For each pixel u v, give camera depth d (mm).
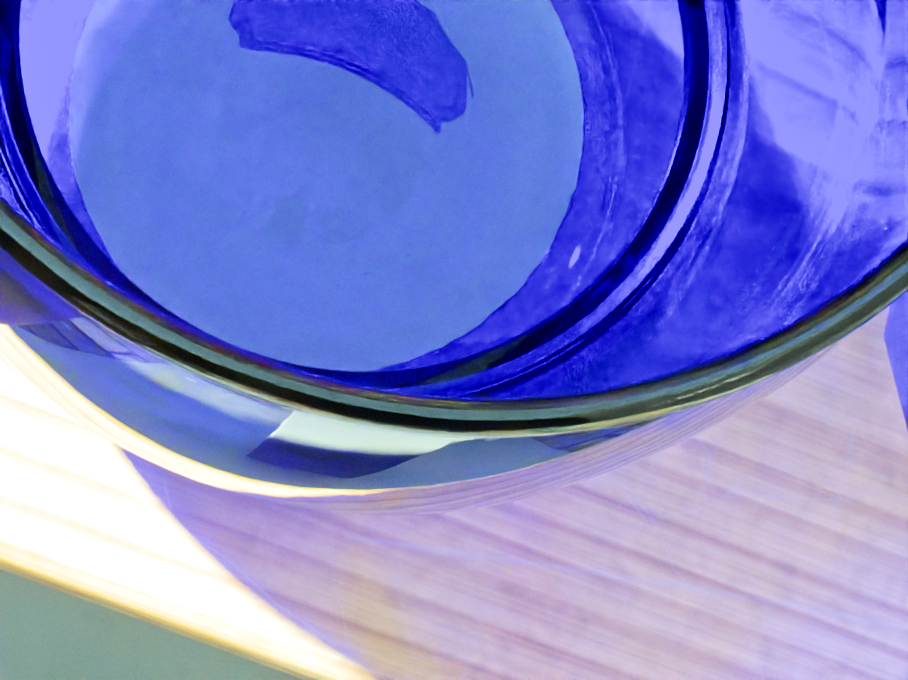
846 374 228
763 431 226
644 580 221
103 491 214
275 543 216
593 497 222
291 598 215
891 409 229
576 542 221
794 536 225
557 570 220
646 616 221
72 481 213
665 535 222
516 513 220
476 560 219
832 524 226
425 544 218
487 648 218
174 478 215
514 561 219
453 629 217
